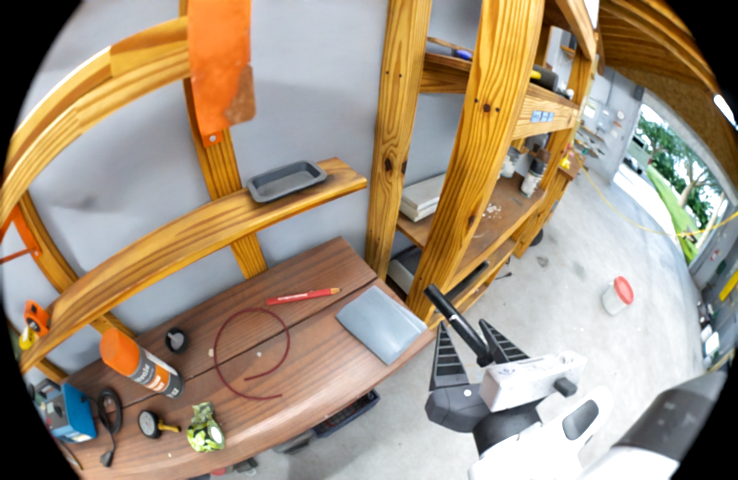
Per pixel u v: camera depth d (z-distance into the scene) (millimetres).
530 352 1309
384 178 607
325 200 402
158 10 117
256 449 279
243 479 666
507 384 119
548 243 2098
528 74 253
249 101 79
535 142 1184
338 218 678
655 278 1854
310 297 513
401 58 394
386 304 516
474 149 375
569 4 191
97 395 196
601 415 78
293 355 423
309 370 406
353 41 371
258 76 317
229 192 383
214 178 347
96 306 181
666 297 1589
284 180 409
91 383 205
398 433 982
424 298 678
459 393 174
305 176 422
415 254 1073
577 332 1392
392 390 1155
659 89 1612
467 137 375
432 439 956
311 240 661
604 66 2586
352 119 502
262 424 316
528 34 200
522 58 230
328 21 313
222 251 484
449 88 558
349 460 859
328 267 580
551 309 1552
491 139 340
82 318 156
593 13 269
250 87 76
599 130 3689
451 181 446
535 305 1578
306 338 452
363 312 484
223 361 388
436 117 665
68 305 152
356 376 408
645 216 3314
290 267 569
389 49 402
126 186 252
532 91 292
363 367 422
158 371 260
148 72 54
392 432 985
